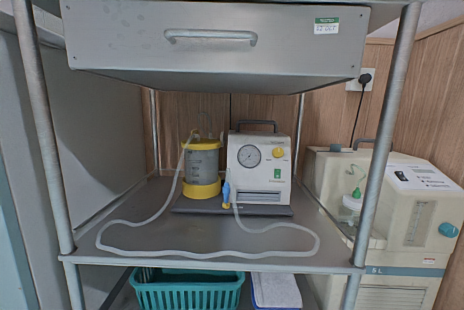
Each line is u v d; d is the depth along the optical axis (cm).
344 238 50.2
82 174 47.6
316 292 60.7
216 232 43.4
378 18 30.1
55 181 32.5
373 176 31.3
